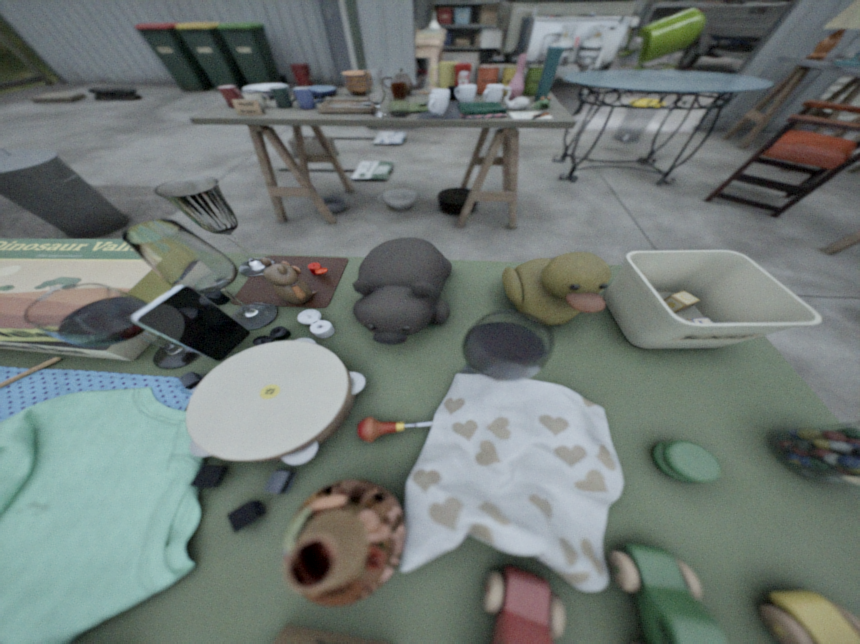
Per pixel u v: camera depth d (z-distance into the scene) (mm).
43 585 273
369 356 454
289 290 484
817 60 2392
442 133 3334
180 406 400
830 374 1195
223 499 326
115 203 2248
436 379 426
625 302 461
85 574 280
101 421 385
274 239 1895
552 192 2316
